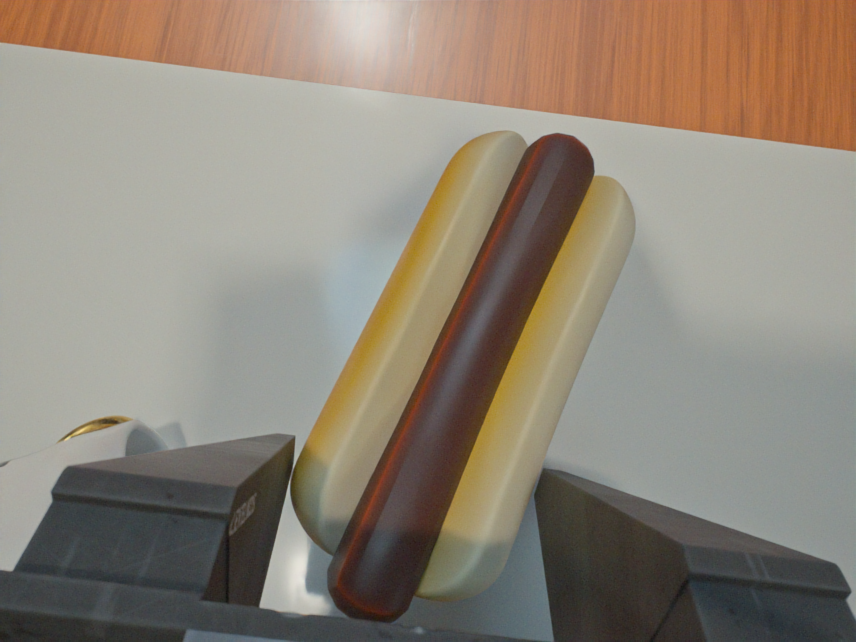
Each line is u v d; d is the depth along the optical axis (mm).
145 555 99
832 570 113
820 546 342
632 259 375
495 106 395
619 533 138
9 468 275
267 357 356
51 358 352
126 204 373
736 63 408
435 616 329
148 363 353
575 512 167
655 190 385
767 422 356
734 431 354
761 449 353
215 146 383
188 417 347
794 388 361
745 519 344
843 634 106
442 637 92
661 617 116
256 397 351
